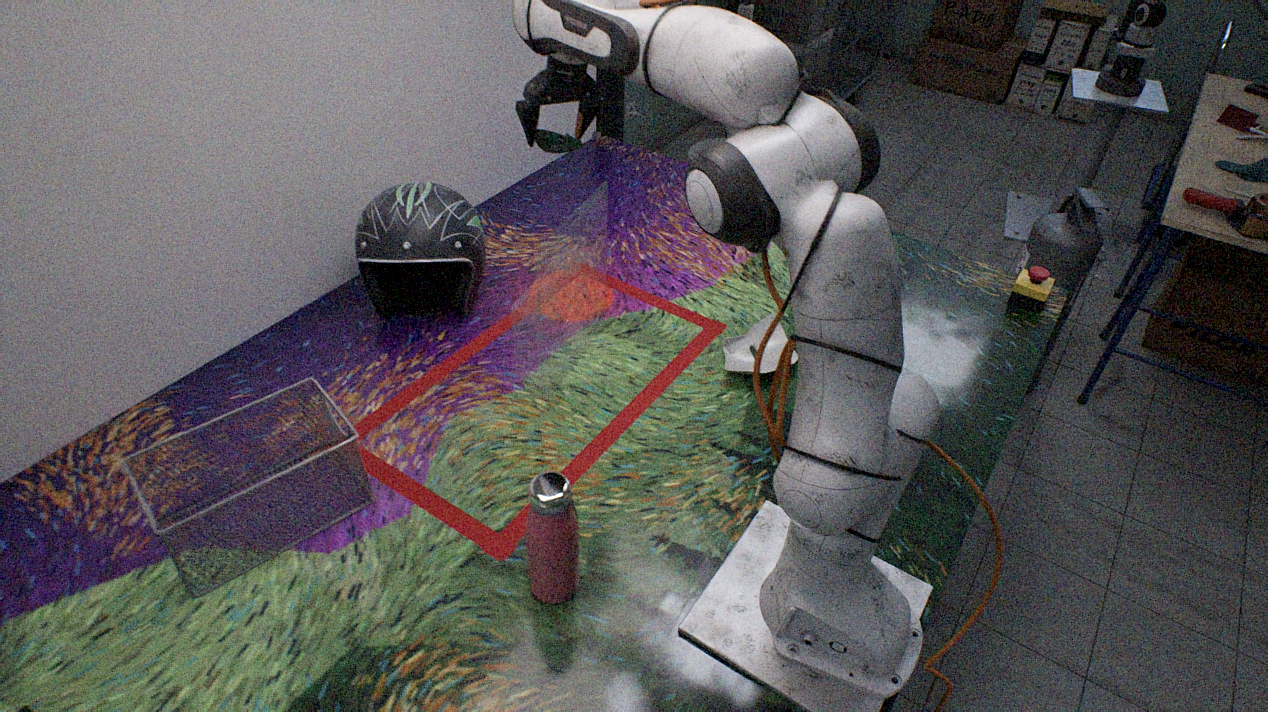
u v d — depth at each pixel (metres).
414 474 1.299
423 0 1.591
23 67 1.073
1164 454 2.516
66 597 1.109
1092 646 1.995
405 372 1.490
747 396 1.468
